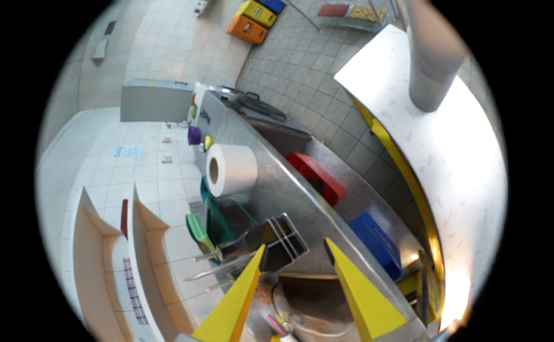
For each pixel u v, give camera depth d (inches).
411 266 23.45
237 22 44.50
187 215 14.77
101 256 10.52
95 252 8.96
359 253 8.26
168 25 32.38
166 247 21.89
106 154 25.65
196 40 50.47
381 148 31.96
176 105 54.82
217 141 24.50
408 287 18.38
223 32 54.62
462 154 4.08
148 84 41.23
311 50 42.54
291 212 12.83
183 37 44.37
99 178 19.98
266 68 63.00
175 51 48.49
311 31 39.78
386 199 31.76
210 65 68.36
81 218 7.40
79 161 15.90
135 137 38.60
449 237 4.95
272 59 59.10
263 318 18.76
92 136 24.15
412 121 7.80
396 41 5.96
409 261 20.13
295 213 12.48
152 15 19.93
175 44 45.02
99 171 20.95
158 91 44.16
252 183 16.25
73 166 13.21
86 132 22.27
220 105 27.98
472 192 3.18
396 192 29.48
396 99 8.49
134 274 8.74
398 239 23.37
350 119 37.77
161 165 36.81
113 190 21.61
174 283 17.58
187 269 21.02
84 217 8.37
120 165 27.35
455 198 4.90
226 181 13.68
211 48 59.72
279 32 52.70
